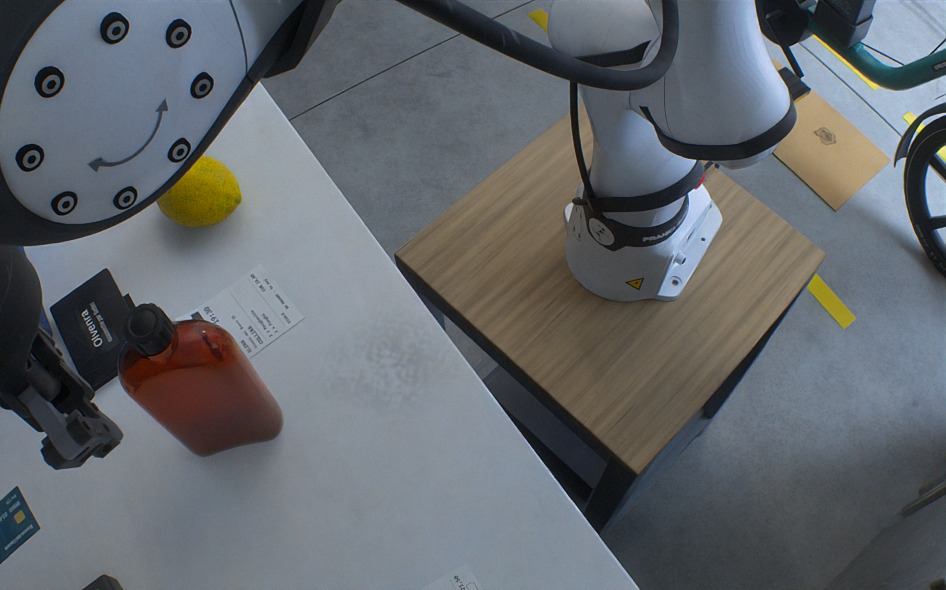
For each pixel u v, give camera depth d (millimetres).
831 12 1596
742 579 1441
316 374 702
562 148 1065
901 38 2163
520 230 1004
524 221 1010
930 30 2193
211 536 633
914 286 1736
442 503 644
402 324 723
